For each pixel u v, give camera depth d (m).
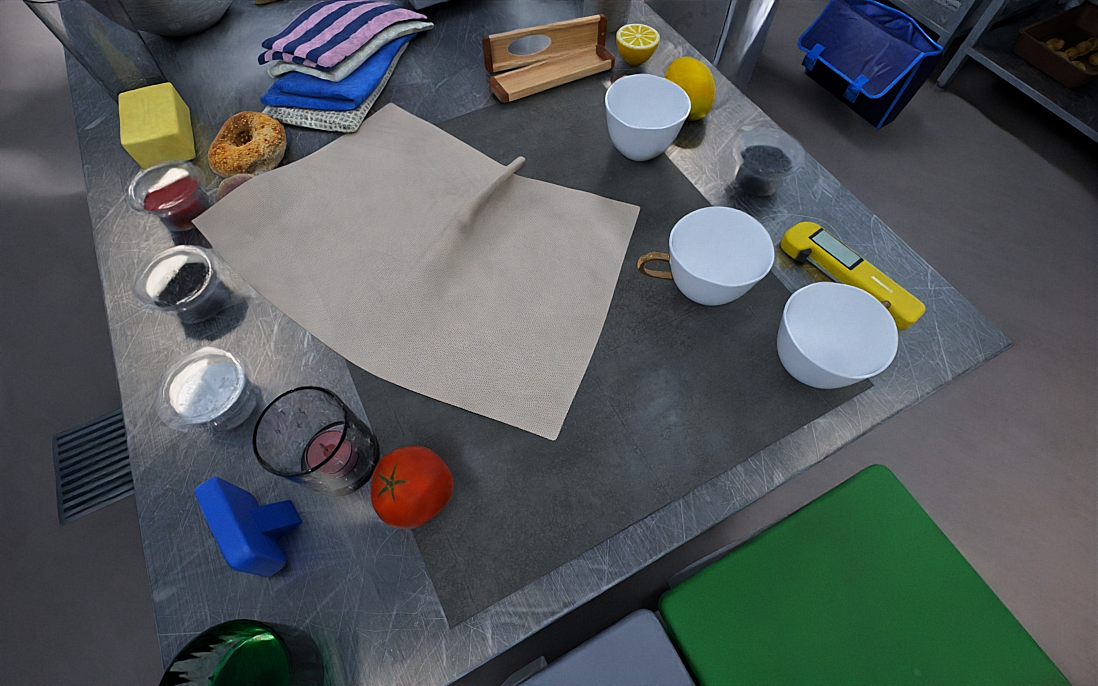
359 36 0.678
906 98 1.918
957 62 2.024
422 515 0.402
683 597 0.674
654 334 0.530
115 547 1.279
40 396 1.465
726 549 0.821
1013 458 1.405
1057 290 1.667
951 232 1.777
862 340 0.488
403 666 0.395
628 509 0.448
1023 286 1.673
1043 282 1.682
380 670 0.394
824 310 0.501
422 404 0.492
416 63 0.740
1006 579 1.263
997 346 0.531
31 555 1.269
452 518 0.443
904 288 0.564
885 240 0.595
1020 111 2.076
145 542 0.435
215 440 0.477
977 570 1.272
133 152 0.612
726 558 0.698
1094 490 1.367
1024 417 1.461
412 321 0.528
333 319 0.533
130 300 0.548
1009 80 1.901
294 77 0.678
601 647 0.647
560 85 0.714
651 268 0.569
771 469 0.469
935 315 0.548
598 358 0.516
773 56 2.230
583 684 0.628
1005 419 1.458
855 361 0.491
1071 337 1.585
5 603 1.220
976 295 1.655
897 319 0.531
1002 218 1.809
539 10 0.804
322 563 0.429
